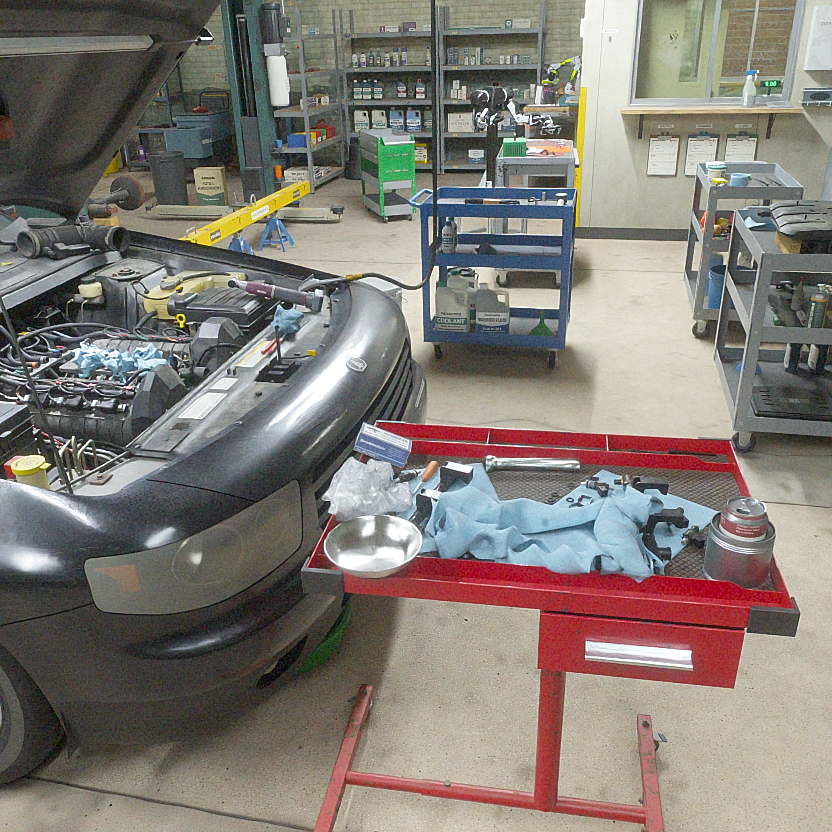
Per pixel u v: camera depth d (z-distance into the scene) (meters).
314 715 2.108
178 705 1.659
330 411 1.972
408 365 2.628
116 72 2.535
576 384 4.019
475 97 5.888
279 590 1.739
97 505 1.547
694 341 4.520
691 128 6.248
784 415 3.306
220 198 8.330
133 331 2.549
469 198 4.218
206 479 1.653
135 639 1.574
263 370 2.224
